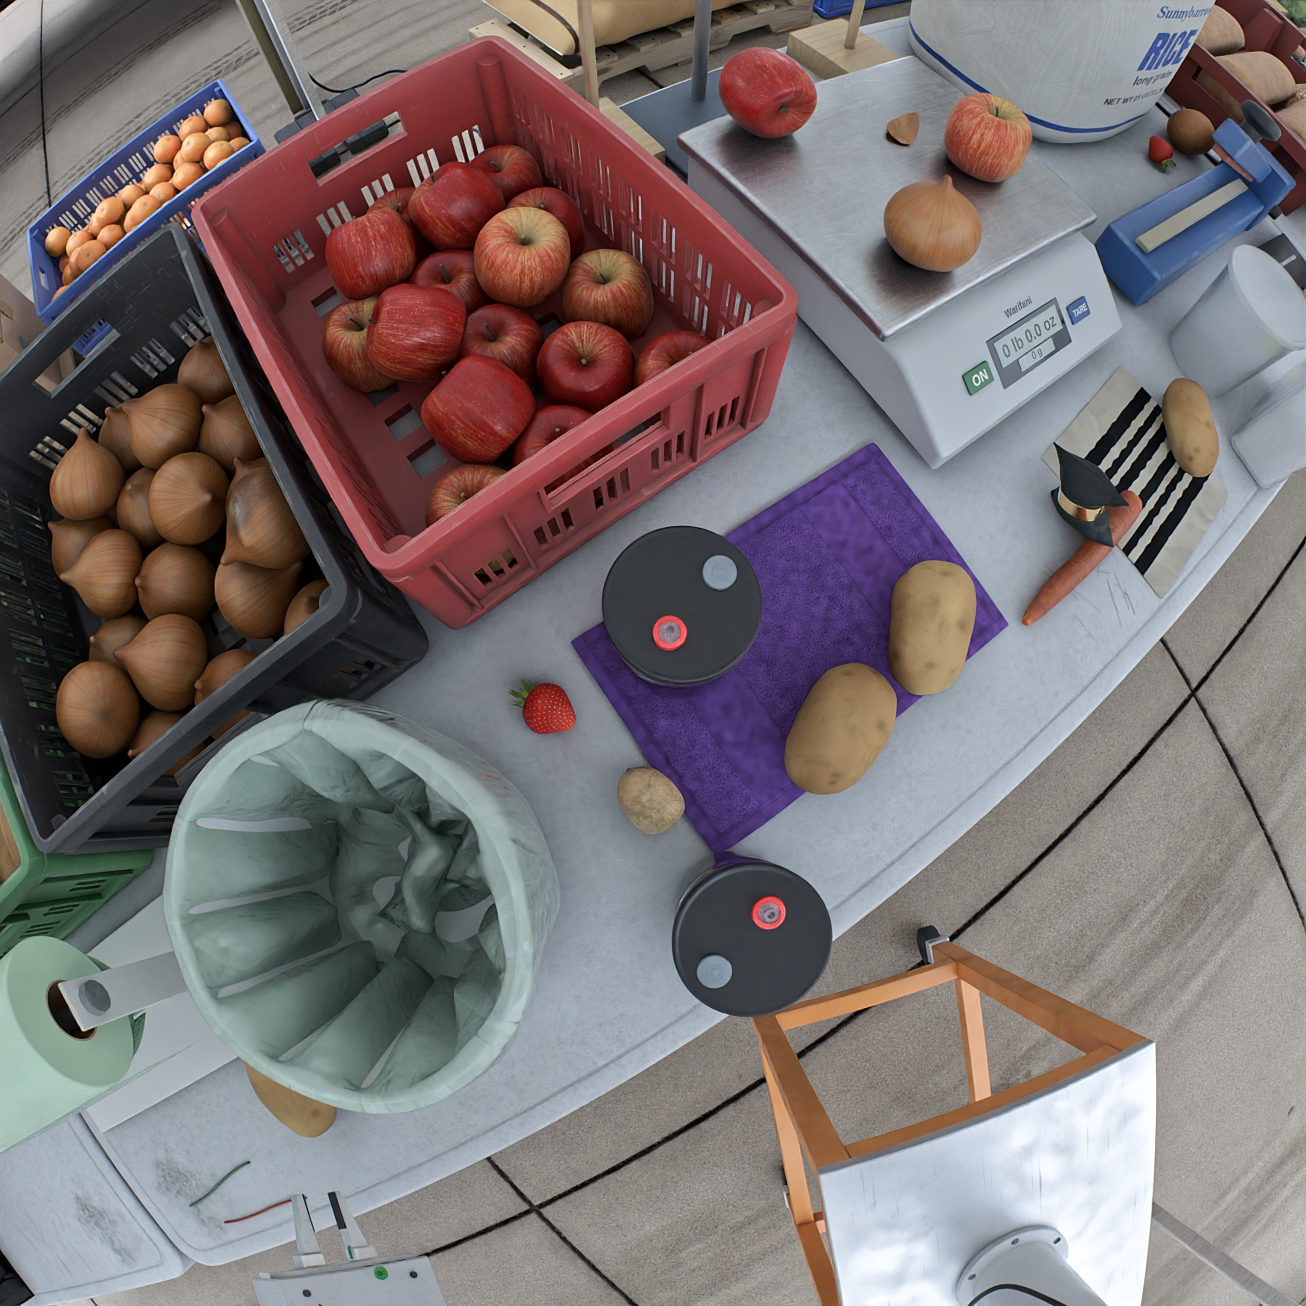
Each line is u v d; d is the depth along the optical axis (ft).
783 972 1.287
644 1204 3.609
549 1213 3.587
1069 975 3.873
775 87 1.500
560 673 1.802
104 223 3.820
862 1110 3.733
